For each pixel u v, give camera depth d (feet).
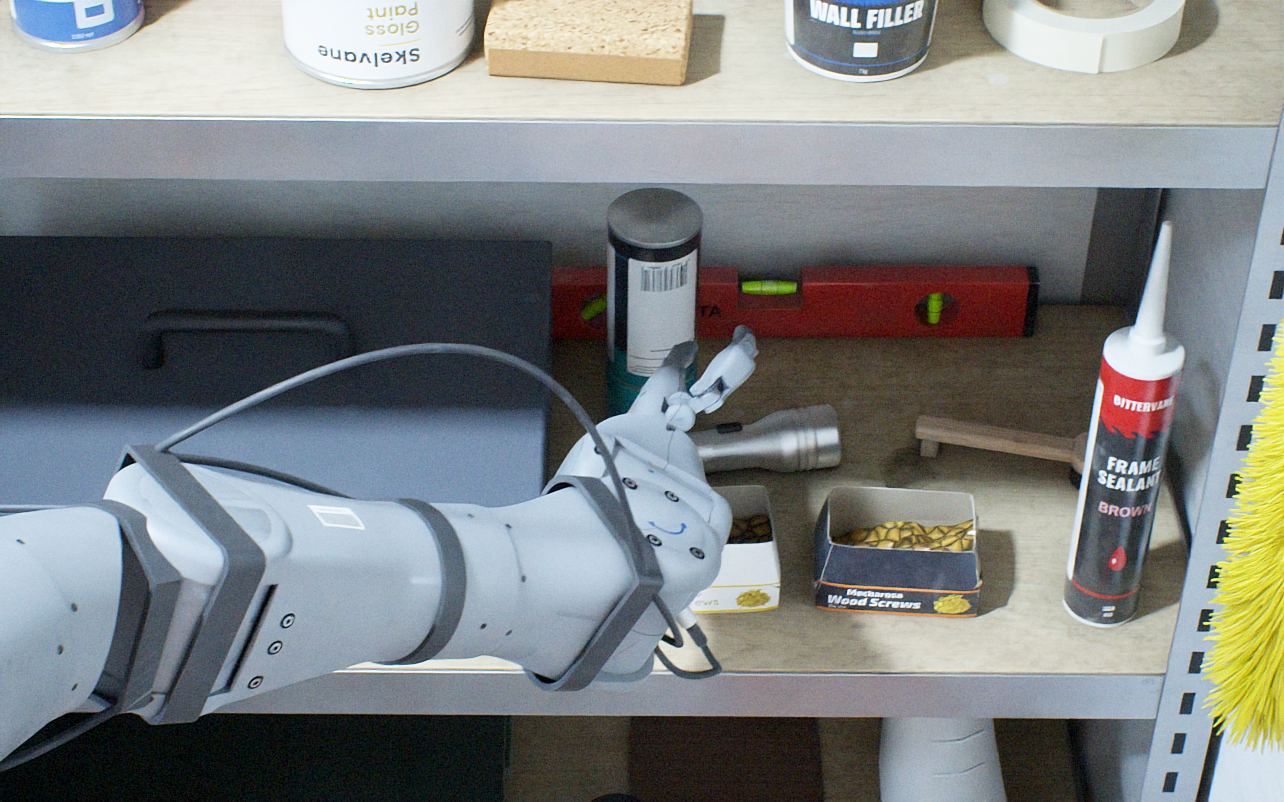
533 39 4.532
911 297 6.183
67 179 6.210
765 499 5.598
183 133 4.504
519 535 4.276
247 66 4.605
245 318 5.506
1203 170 4.564
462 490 5.293
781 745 7.068
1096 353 6.229
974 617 5.514
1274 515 3.971
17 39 4.665
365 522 4.036
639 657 4.550
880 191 6.243
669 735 7.091
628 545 4.354
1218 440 4.961
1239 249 5.411
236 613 3.754
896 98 4.553
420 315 5.748
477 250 5.942
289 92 4.540
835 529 5.676
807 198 6.256
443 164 4.548
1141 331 5.055
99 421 5.447
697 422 6.006
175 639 3.741
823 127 4.501
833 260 6.377
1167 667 5.364
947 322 6.251
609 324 5.817
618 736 7.106
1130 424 5.133
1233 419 4.927
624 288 5.693
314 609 3.890
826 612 5.519
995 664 5.405
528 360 5.628
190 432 3.883
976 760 6.394
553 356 6.190
